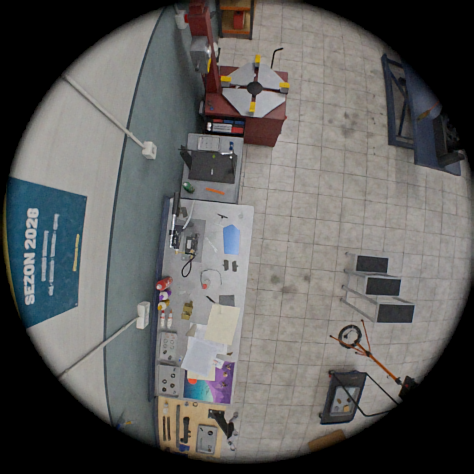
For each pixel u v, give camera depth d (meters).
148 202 1.243
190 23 1.106
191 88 1.757
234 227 1.496
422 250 2.404
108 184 0.836
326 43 2.483
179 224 1.191
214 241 1.509
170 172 1.552
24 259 0.469
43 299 0.540
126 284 1.071
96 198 0.771
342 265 2.400
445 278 2.393
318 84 2.463
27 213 0.471
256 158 2.435
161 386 1.476
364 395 2.351
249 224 1.513
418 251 2.404
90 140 0.688
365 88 2.463
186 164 1.643
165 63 1.164
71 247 0.658
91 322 0.788
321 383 2.359
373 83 2.466
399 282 1.937
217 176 1.784
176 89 1.420
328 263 2.401
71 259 0.661
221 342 1.487
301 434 2.336
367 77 2.468
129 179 0.999
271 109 1.801
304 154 2.436
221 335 1.489
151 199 1.280
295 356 2.370
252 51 2.477
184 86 1.573
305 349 2.372
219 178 1.784
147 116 1.079
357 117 2.451
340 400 2.191
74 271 0.679
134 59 0.842
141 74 0.932
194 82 1.814
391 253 2.403
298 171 2.431
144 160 1.126
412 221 2.414
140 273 1.230
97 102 0.663
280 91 1.782
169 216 1.514
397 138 2.445
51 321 0.572
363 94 2.460
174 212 1.099
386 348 2.369
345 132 2.446
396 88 2.466
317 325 2.380
